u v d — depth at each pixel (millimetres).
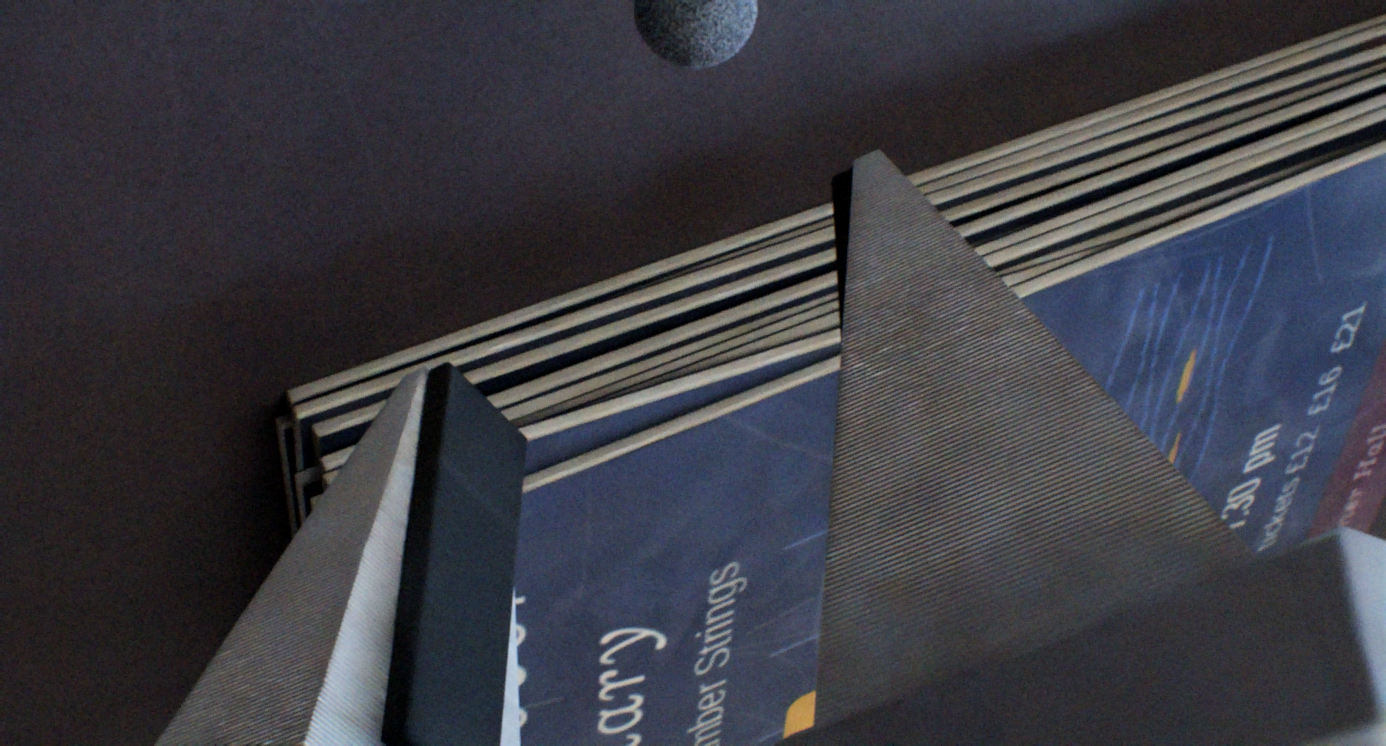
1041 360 107
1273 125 322
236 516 286
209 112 237
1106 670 83
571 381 278
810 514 301
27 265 239
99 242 242
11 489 261
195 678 305
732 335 286
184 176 242
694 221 292
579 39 258
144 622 291
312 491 271
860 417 113
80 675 292
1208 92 325
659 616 300
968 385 110
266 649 132
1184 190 309
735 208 294
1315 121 321
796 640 324
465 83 254
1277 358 342
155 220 244
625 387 278
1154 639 83
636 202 283
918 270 121
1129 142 318
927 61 293
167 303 254
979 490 102
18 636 280
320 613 132
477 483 146
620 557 285
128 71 228
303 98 243
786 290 291
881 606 100
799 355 278
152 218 243
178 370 262
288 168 249
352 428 271
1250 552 88
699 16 214
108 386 258
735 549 298
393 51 245
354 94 246
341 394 271
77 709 296
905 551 102
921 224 124
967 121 307
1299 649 78
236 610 299
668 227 290
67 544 273
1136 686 82
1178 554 91
